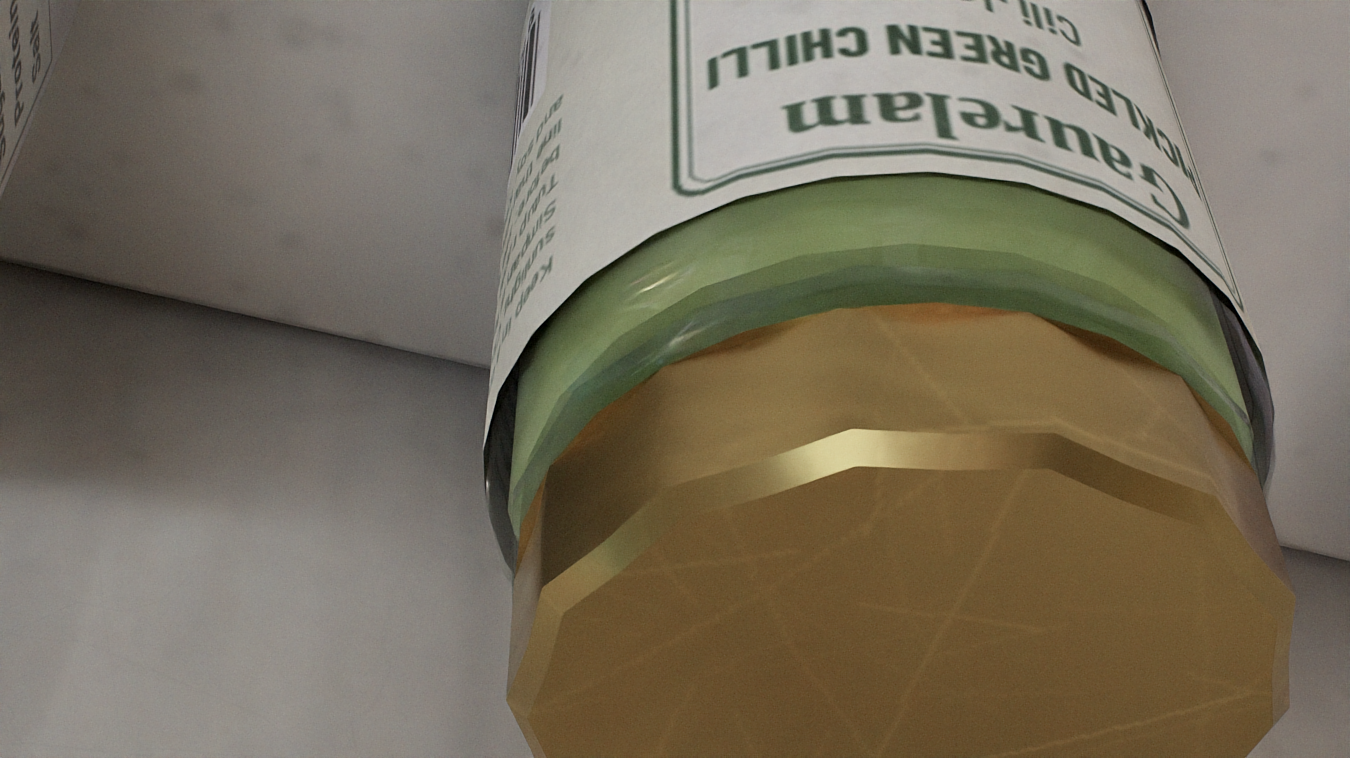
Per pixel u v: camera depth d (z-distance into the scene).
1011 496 0.145
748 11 0.181
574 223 0.175
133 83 0.250
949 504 0.146
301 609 0.249
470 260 0.273
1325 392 0.295
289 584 0.252
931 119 0.165
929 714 0.165
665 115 0.175
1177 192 0.176
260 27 0.245
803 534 0.148
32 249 0.270
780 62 0.173
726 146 0.167
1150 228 0.165
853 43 0.173
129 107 0.253
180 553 0.249
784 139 0.165
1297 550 0.327
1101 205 0.162
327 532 0.260
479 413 0.286
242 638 0.243
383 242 0.270
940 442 0.143
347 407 0.278
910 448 0.143
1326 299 0.281
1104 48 0.187
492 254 0.272
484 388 0.290
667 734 0.166
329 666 0.244
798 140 0.164
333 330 0.282
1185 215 0.174
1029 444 0.143
